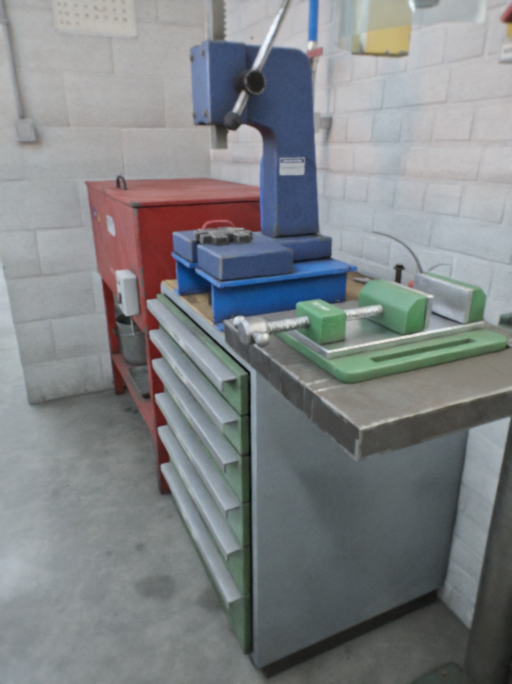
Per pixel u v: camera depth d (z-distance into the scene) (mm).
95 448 2078
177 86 2248
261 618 1100
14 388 2590
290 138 1082
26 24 1960
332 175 1531
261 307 1081
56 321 2358
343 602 1202
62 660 1240
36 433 2189
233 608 1176
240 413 931
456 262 1153
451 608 1362
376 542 1182
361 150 1391
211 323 1073
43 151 2115
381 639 1284
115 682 1189
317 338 491
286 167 1100
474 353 511
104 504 1758
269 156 1106
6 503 1770
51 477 1902
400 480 1145
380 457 1093
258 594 1072
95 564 1512
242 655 1245
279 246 1056
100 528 1650
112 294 2339
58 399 2475
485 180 1050
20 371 2781
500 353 521
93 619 1341
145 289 1521
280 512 1021
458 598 1327
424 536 1252
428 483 1191
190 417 1141
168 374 1338
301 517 1051
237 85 976
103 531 1637
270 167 1110
